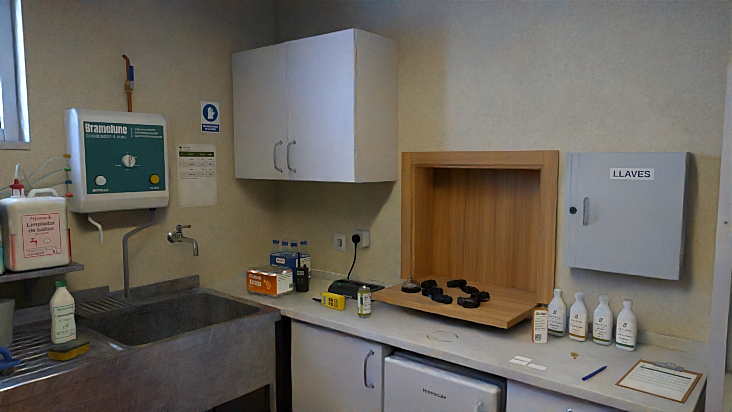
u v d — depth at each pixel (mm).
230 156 2626
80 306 2046
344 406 2014
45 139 1973
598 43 1782
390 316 2045
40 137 1959
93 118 1979
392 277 2421
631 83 1727
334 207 2621
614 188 1713
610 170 1716
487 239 2272
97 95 2109
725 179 1235
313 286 2527
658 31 1666
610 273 1813
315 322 2045
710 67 1586
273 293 2299
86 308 2018
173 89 2364
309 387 2133
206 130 2508
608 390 1391
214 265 2592
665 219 1626
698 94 1611
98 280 2157
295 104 2311
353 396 1980
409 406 1784
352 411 1989
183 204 2436
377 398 1904
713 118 1591
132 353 1668
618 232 1716
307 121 2272
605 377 1474
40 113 1954
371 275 2501
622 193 1699
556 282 1935
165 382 1771
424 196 2365
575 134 1852
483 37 2046
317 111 2229
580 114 1836
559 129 1886
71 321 1776
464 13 2090
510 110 1998
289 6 2716
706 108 1600
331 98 2173
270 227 2858
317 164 2253
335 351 2023
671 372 1498
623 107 1747
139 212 2276
